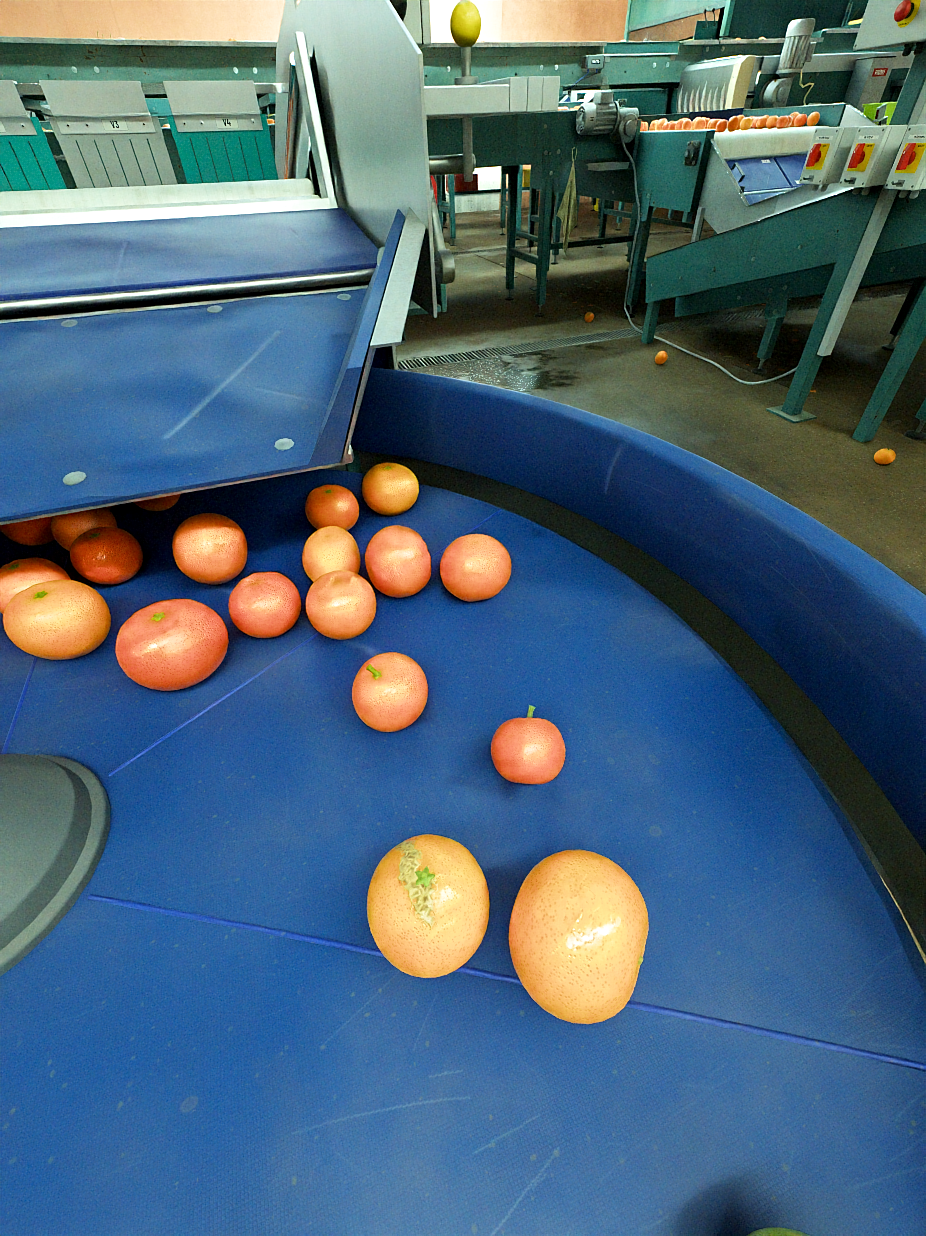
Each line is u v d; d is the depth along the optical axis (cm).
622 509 45.8
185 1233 19.3
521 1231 19.1
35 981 25.1
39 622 37.1
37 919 26.4
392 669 32.7
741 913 26.3
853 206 193.1
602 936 20.5
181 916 26.9
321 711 36.3
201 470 37.7
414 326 355.9
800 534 32.4
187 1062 22.8
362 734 34.8
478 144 295.9
